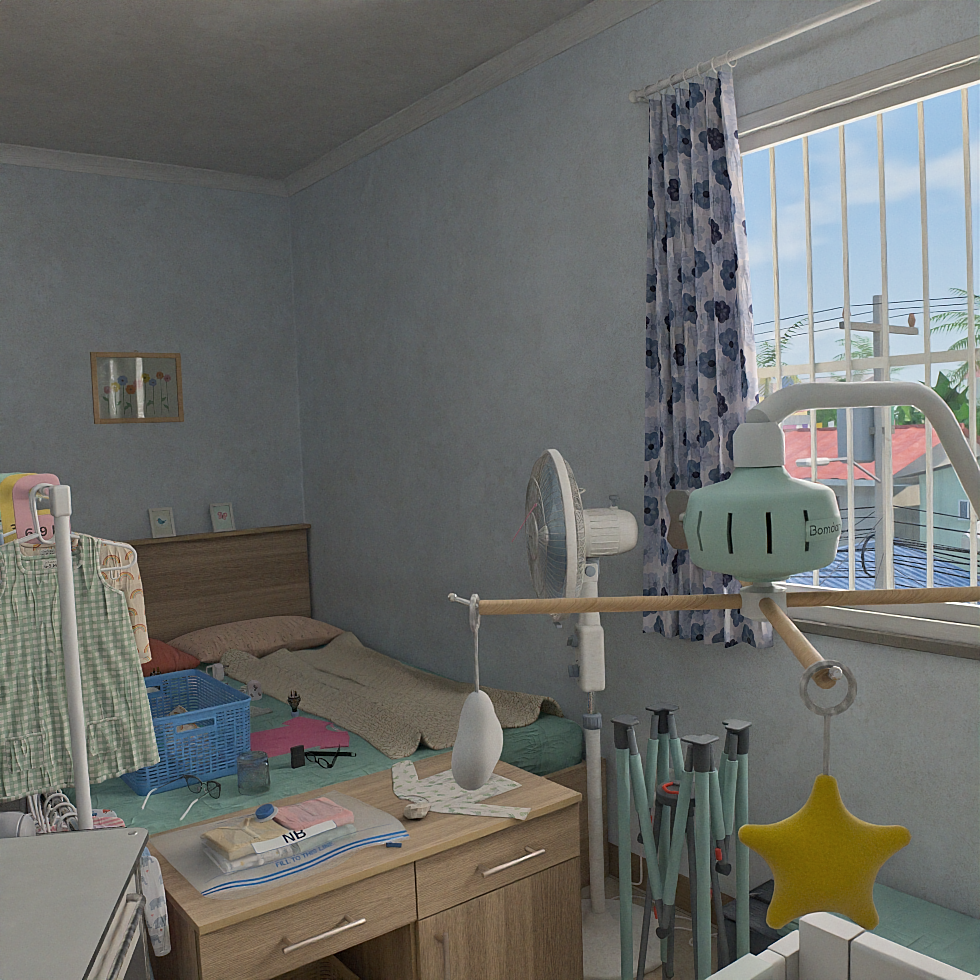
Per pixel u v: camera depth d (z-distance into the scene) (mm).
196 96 3163
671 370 2366
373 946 2008
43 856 1132
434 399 3464
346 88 3163
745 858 1985
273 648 3773
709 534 456
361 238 3812
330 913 1740
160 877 1616
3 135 3430
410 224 3513
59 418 3736
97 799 2298
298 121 3470
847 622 2144
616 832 2833
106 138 3540
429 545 3560
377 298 3742
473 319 3236
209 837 1829
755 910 2143
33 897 1025
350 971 2026
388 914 1819
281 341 4320
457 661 3463
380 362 3757
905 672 2044
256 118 3414
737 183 2200
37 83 2961
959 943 1793
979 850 1929
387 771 2306
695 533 466
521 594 3128
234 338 4180
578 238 2788
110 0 2433
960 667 1942
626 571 2725
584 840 2773
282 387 4329
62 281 3727
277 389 4314
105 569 1544
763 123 2228
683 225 2308
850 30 2034
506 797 2109
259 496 4274
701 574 2373
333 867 1787
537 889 2055
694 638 2375
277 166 4029
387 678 3376
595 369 2770
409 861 1834
